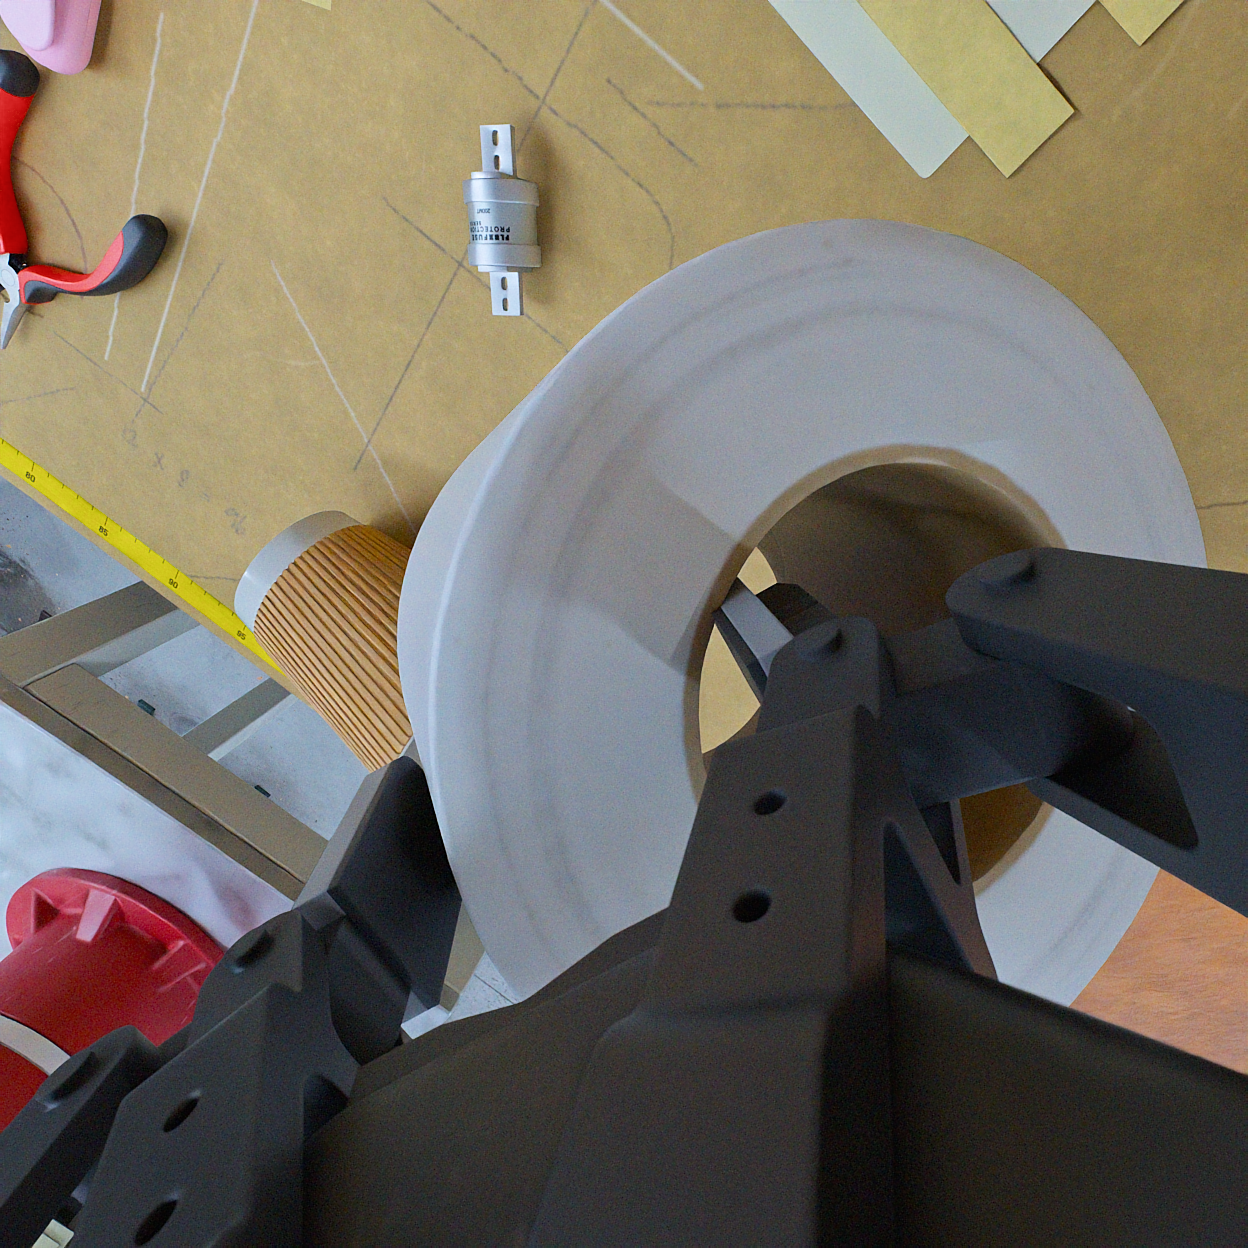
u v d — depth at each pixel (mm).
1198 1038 367
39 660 497
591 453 98
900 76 248
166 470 401
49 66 309
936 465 120
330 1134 52
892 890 57
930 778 75
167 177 332
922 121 252
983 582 69
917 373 116
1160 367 264
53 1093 74
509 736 97
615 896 103
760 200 275
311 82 299
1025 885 132
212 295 350
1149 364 265
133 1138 53
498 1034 52
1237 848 53
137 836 488
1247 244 245
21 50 326
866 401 113
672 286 101
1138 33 229
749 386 105
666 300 101
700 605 105
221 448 386
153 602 580
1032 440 125
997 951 131
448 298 321
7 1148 71
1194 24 228
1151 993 364
